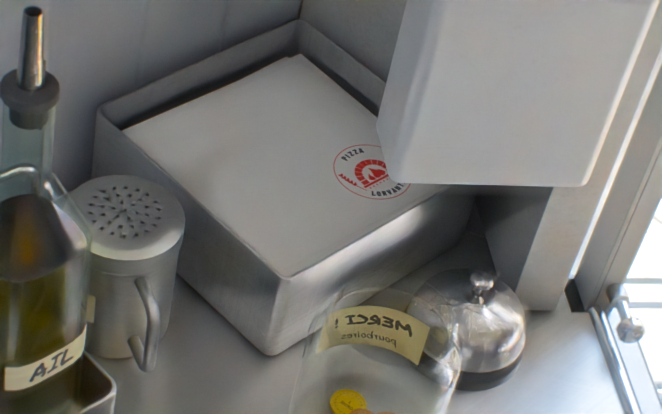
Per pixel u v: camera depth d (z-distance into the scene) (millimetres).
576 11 832
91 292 912
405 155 891
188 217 972
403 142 885
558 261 1010
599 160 948
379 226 971
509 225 1038
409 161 894
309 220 995
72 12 948
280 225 987
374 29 1080
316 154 1042
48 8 930
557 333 1036
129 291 909
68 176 1050
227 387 953
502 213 1052
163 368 954
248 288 955
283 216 993
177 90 1056
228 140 1037
